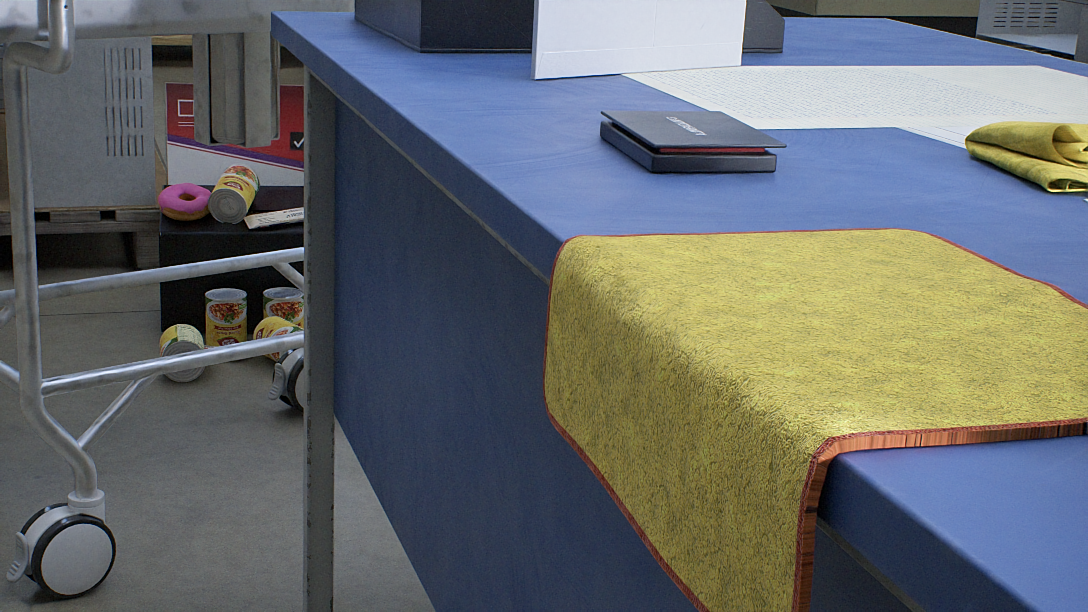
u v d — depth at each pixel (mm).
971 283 670
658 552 608
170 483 2330
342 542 2160
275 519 2223
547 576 984
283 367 2590
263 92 2166
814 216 811
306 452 1734
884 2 7355
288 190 3126
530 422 1005
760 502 523
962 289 661
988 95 1257
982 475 478
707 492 561
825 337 593
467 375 1153
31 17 1691
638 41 1289
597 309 673
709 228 776
